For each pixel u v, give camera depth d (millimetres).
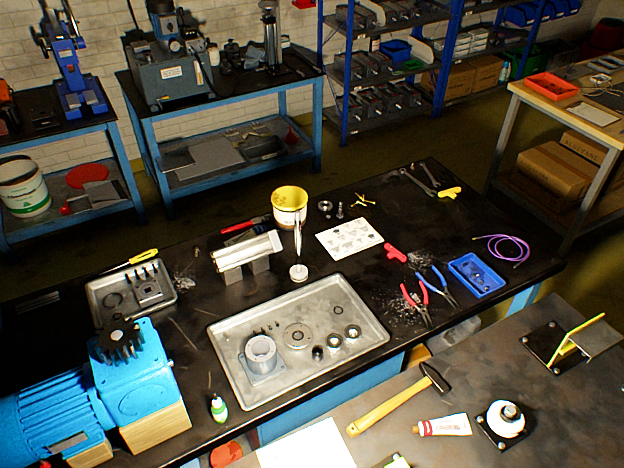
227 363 1362
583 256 2931
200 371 1347
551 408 1268
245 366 1341
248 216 3203
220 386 1313
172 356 1382
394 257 1677
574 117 2476
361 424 1211
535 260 1667
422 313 1487
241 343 1411
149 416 1116
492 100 4407
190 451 1184
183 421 1191
